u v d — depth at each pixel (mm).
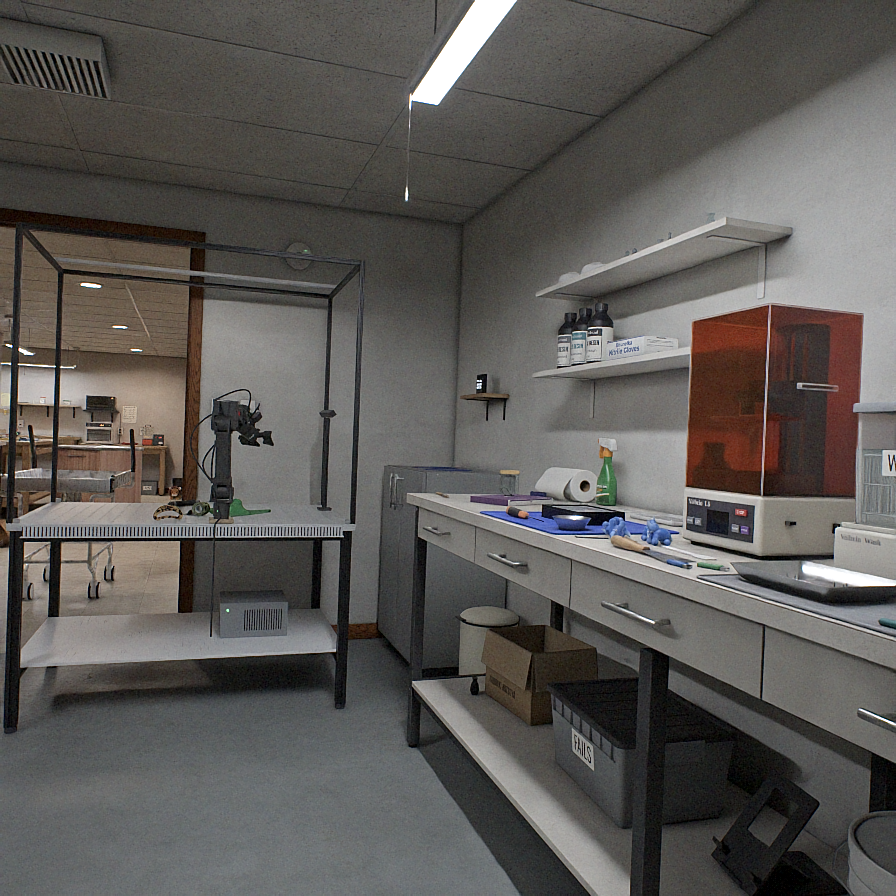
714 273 2162
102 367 12430
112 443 12149
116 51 2435
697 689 2171
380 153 3225
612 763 1718
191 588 3805
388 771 2492
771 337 1940
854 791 1655
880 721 827
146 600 4814
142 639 3100
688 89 2307
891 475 1185
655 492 2400
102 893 1783
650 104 2500
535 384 3268
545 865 1974
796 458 1538
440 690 2591
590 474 2602
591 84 2533
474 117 2828
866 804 1625
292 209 3937
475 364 3973
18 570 2674
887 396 1610
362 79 2561
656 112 2466
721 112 2157
